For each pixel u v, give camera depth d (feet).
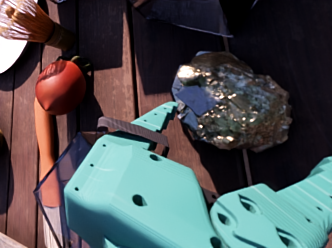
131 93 0.685
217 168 0.499
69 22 0.954
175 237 0.187
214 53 0.463
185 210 0.205
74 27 0.926
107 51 0.778
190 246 0.180
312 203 0.244
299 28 0.437
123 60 0.724
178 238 0.186
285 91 0.399
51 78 0.679
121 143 0.322
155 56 0.646
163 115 0.395
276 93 0.390
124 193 0.224
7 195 1.102
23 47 1.083
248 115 0.387
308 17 0.430
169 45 0.621
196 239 0.184
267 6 0.478
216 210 0.207
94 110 0.779
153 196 0.219
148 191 0.224
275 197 0.218
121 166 0.258
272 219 0.194
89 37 0.852
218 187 0.492
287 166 0.420
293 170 0.414
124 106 0.695
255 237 0.182
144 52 0.674
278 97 0.383
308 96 0.415
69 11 0.965
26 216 0.962
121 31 0.747
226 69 0.420
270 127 0.388
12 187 1.074
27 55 1.160
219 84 0.407
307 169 0.402
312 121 0.406
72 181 0.269
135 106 0.677
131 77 0.695
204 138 0.424
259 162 0.450
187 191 0.220
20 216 0.993
